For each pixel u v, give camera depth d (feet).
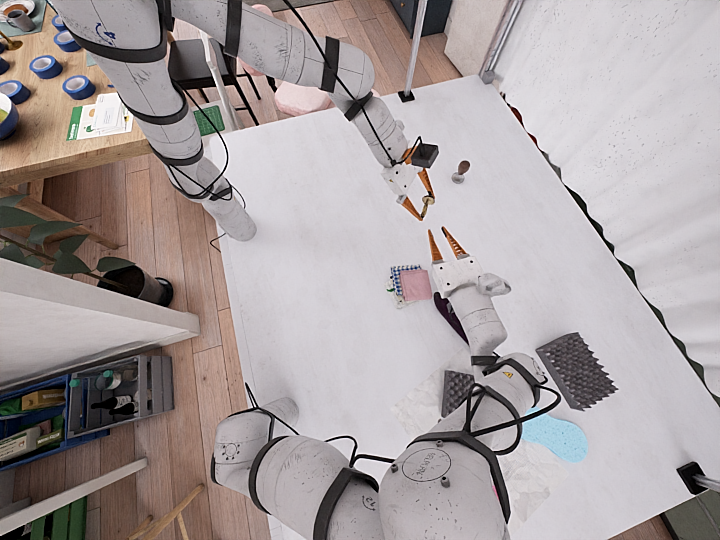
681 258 2.529
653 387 2.579
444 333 2.741
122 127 3.854
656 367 2.641
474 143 3.586
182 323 4.804
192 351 5.188
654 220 2.636
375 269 2.972
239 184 3.343
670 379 2.604
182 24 8.557
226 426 1.503
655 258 2.752
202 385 4.980
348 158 3.489
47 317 2.972
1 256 2.987
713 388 2.536
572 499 2.278
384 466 2.351
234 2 1.092
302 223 3.162
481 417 0.893
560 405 2.522
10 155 3.686
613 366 2.642
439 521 0.540
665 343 2.720
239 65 7.919
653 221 2.647
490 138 3.617
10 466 3.923
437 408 2.507
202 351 5.184
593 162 2.987
